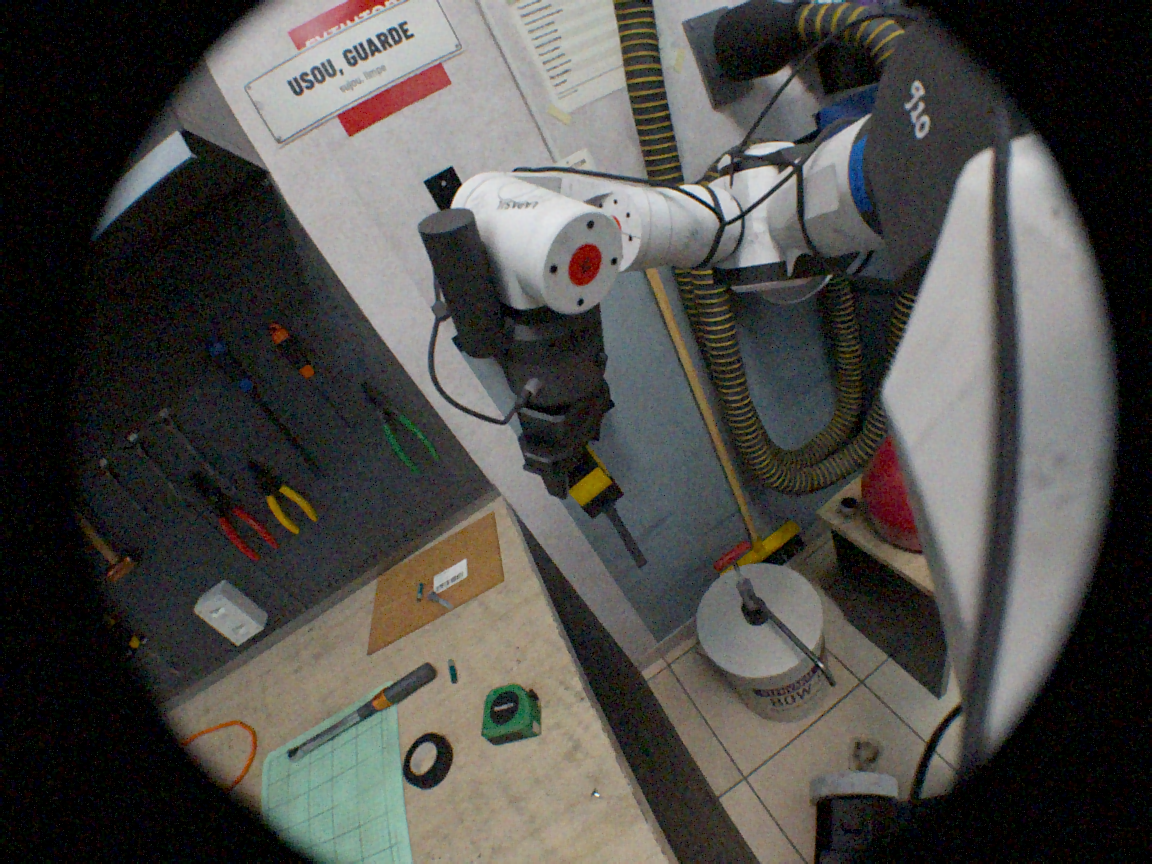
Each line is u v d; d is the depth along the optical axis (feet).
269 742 2.336
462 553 3.011
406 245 2.645
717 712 4.145
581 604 3.752
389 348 2.786
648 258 1.166
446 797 1.732
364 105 2.305
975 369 0.267
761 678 3.180
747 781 3.563
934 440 0.289
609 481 1.588
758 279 1.420
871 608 3.633
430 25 2.270
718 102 2.994
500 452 3.329
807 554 5.056
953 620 0.285
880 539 3.044
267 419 2.595
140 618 2.623
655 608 4.547
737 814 3.381
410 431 2.952
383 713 2.210
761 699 3.511
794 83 3.186
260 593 2.916
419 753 1.912
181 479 2.499
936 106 0.515
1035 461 0.202
